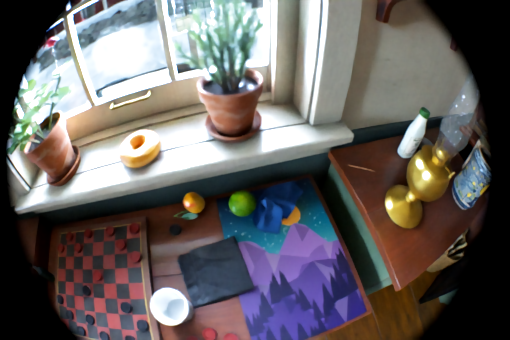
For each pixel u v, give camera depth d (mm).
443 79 501
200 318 379
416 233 391
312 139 478
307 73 443
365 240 484
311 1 321
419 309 797
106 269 422
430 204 435
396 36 369
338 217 620
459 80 517
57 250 431
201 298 408
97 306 351
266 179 644
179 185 570
